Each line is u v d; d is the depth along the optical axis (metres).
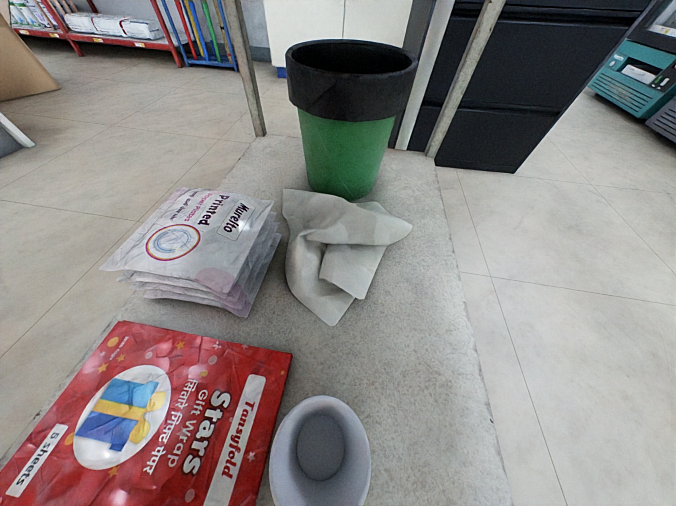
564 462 0.429
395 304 0.381
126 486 0.228
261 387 0.284
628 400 0.495
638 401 0.495
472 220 0.830
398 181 0.600
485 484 0.252
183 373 0.289
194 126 1.204
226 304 0.328
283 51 1.566
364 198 0.551
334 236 0.387
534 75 0.750
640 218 0.870
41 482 0.228
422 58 0.570
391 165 0.647
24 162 0.947
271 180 0.582
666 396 0.503
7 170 0.909
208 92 1.507
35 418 0.274
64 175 0.904
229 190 0.551
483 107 0.851
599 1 0.615
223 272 0.295
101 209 0.795
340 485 0.220
